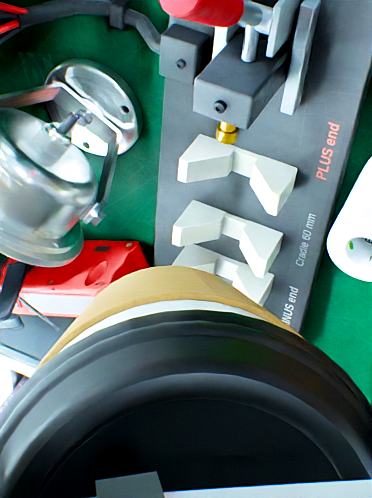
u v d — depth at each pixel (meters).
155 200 0.617
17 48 0.578
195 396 0.117
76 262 0.651
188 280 0.171
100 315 0.148
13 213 0.496
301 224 0.557
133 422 0.119
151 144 0.583
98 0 0.515
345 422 0.122
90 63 0.553
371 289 0.585
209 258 0.602
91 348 0.124
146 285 0.167
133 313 0.141
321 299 0.611
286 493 0.093
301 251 0.572
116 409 0.116
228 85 0.439
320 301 0.613
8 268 0.655
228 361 0.119
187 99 0.530
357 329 0.615
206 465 0.121
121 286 0.181
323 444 0.120
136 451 0.120
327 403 0.122
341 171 0.517
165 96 0.536
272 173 0.521
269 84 0.454
